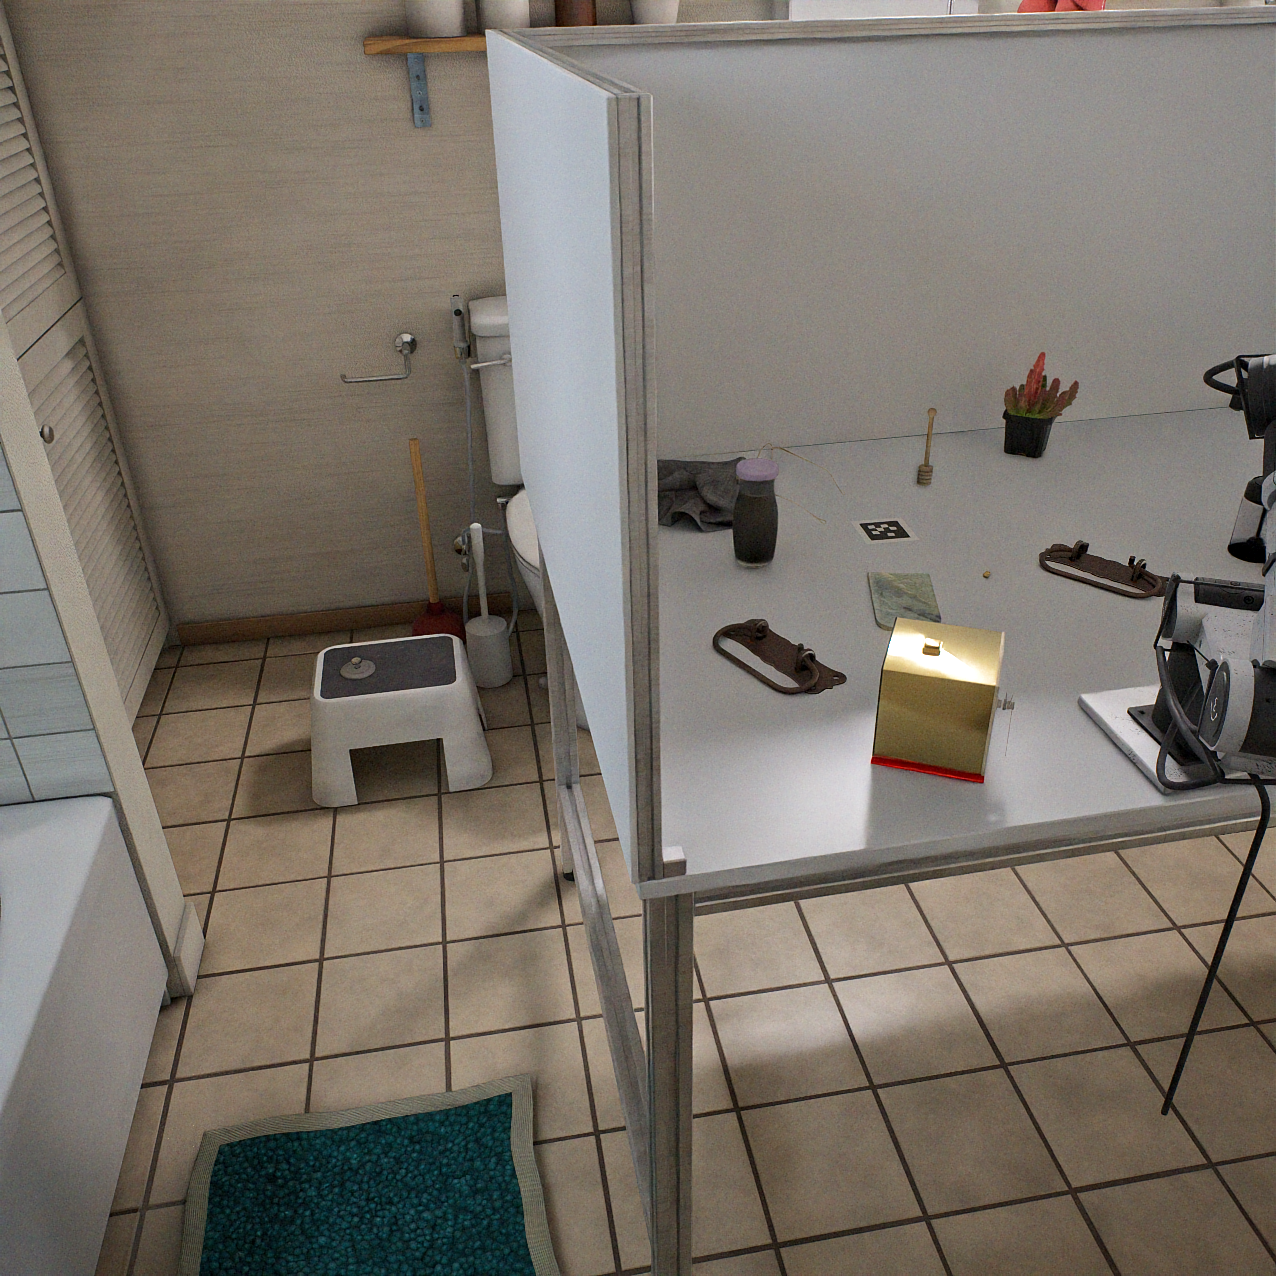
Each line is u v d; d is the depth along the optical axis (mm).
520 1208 1463
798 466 1647
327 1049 1706
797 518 1492
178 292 2348
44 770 1539
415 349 2484
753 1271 1403
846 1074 1650
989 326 1677
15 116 2057
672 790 1003
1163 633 1002
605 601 855
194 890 2010
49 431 1965
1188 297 1716
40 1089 1259
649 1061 1065
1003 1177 1505
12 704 1481
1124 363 1752
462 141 2296
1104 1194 1482
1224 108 1579
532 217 1062
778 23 1397
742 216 1527
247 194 2277
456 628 2695
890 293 1622
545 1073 1662
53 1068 1299
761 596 1309
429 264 2406
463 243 2396
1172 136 1585
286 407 2507
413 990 1803
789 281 1585
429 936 1903
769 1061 1672
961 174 1555
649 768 850
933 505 1519
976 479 1592
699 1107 1607
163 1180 1526
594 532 873
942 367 1696
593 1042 1708
